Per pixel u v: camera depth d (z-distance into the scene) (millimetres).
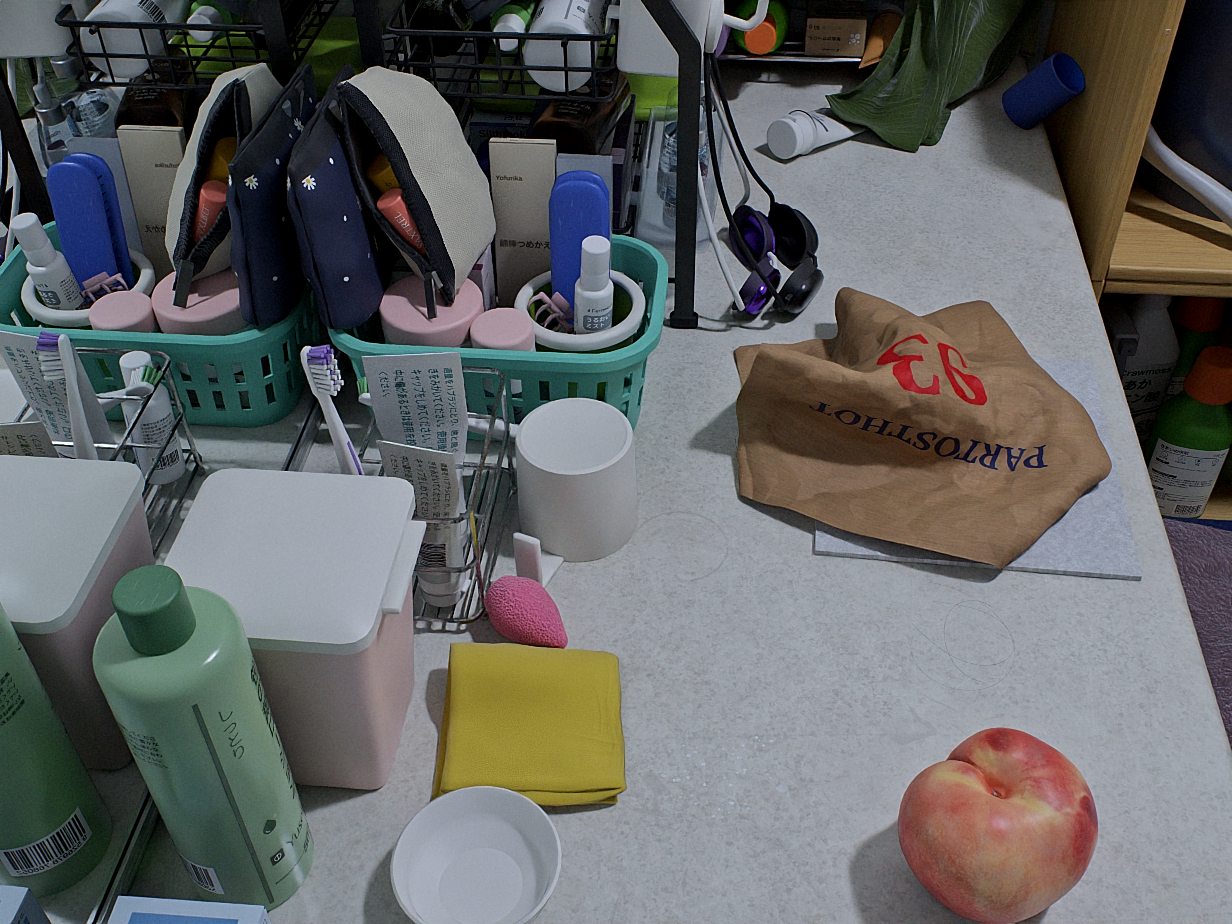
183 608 523
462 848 660
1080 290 1022
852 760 703
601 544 809
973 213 1109
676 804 684
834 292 1027
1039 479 840
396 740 704
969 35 1223
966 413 837
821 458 871
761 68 1320
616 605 788
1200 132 1133
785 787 691
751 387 867
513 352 829
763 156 1188
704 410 922
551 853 638
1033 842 585
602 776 682
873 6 1341
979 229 1090
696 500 854
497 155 888
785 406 880
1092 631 766
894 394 824
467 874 651
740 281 1040
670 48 860
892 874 652
